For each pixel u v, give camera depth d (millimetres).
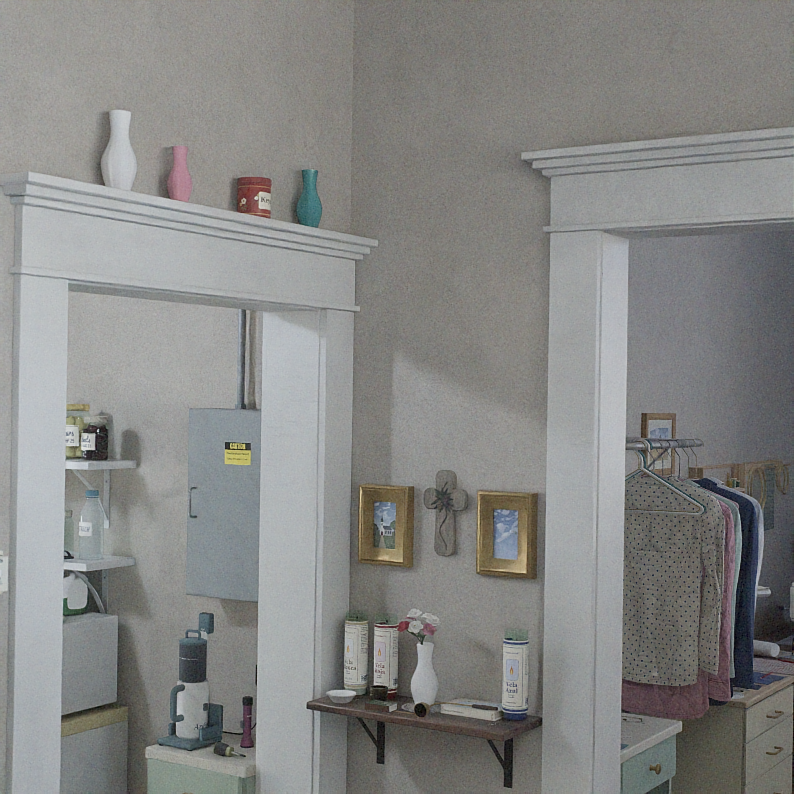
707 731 4841
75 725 3881
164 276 2875
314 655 3385
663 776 4012
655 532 4407
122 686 4103
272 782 3446
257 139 3168
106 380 4150
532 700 3202
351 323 3467
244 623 3856
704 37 2992
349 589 3483
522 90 3230
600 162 3056
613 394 3176
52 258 2611
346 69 3468
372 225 3455
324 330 3378
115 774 4019
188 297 3012
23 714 2568
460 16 3323
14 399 2555
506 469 3244
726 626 4348
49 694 2622
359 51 3481
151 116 2867
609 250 3146
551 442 3159
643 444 4310
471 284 3300
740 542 4421
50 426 2615
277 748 3439
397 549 3382
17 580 2551
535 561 3193
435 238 3355
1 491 2541
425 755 3357
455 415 3320
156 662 4031
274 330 3455
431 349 3358
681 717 4431
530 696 3205
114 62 2774
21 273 2540
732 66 2957
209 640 3924
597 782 3129
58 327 2629
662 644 4390
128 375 4102
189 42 2965
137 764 4068
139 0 2832
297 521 3411
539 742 3191
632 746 3805
